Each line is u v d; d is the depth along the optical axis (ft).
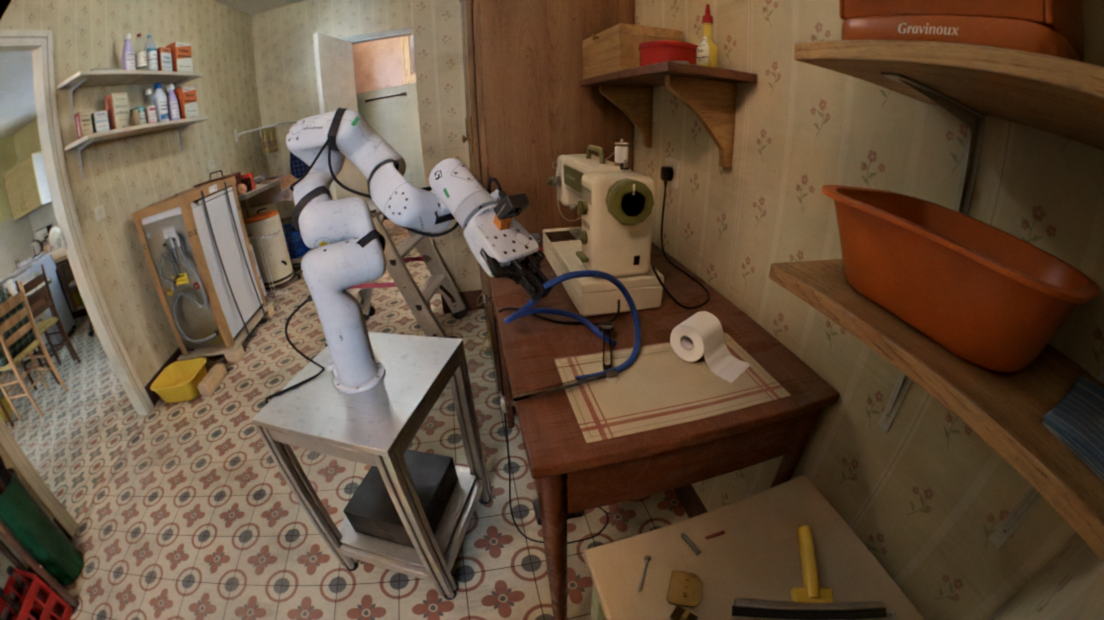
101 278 4.284
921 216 1.240
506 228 2.268
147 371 5.409
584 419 1.917
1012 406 0.623
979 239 1.022
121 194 4.675
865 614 1.256
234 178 6.884
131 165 4.853
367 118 16.061
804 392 2.016
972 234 1.049
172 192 6.286
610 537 3.953
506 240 2.226
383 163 2.316
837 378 2.020
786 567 1.576
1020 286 0.573
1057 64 0.306
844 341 1.945
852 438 1.923
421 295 6.486
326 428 2.453
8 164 6.063
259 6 8.044
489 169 4.043
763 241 2.519
